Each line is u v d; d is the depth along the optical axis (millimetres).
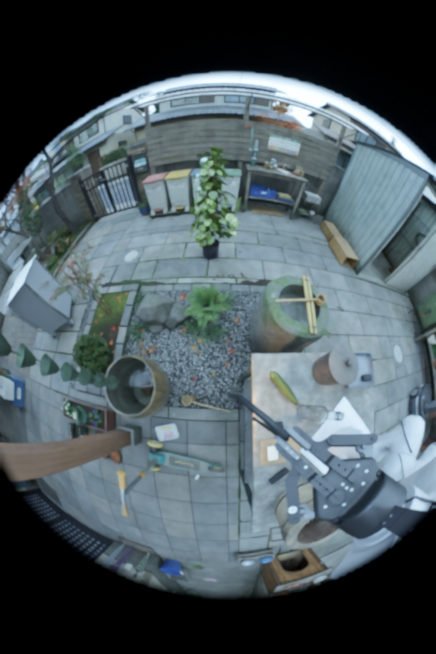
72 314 1341
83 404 898
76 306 1381
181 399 1176
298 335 825
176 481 912
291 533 198
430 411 797
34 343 1134
